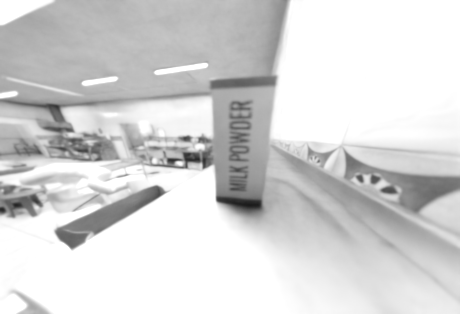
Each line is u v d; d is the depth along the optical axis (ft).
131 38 5.003
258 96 0.337
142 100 12.965
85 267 0.243
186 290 0.209
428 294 0.206
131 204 1.305
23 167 5.439
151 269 0.241
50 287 0.211
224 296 0.201
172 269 0.241
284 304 0.192
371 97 0.486
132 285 0.215
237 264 0.252
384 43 0.453
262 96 0.336
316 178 0.697
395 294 0.206
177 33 4.738
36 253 3.491
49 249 1.887
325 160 0.770
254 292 0.207
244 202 0.473
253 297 0.200
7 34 3.989
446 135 0.282
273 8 3.783
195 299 0.197
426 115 0.320
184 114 12.321
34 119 16.215
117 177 6.341
